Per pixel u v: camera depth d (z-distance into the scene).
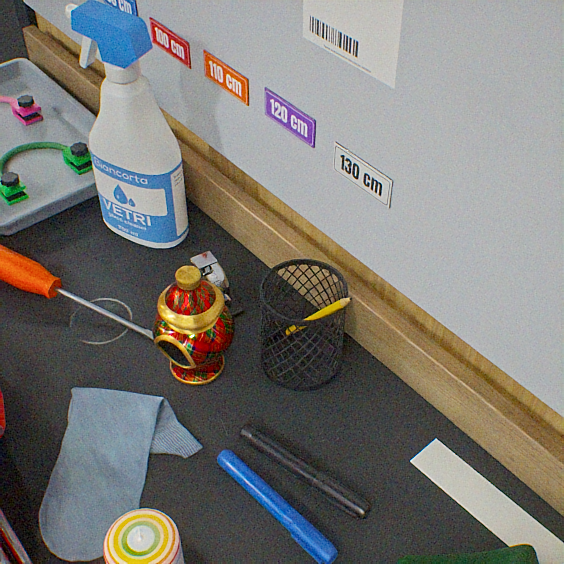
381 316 0.780
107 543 0.595
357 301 0.797
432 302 0.714
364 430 0.761
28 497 0.708
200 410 0.774
